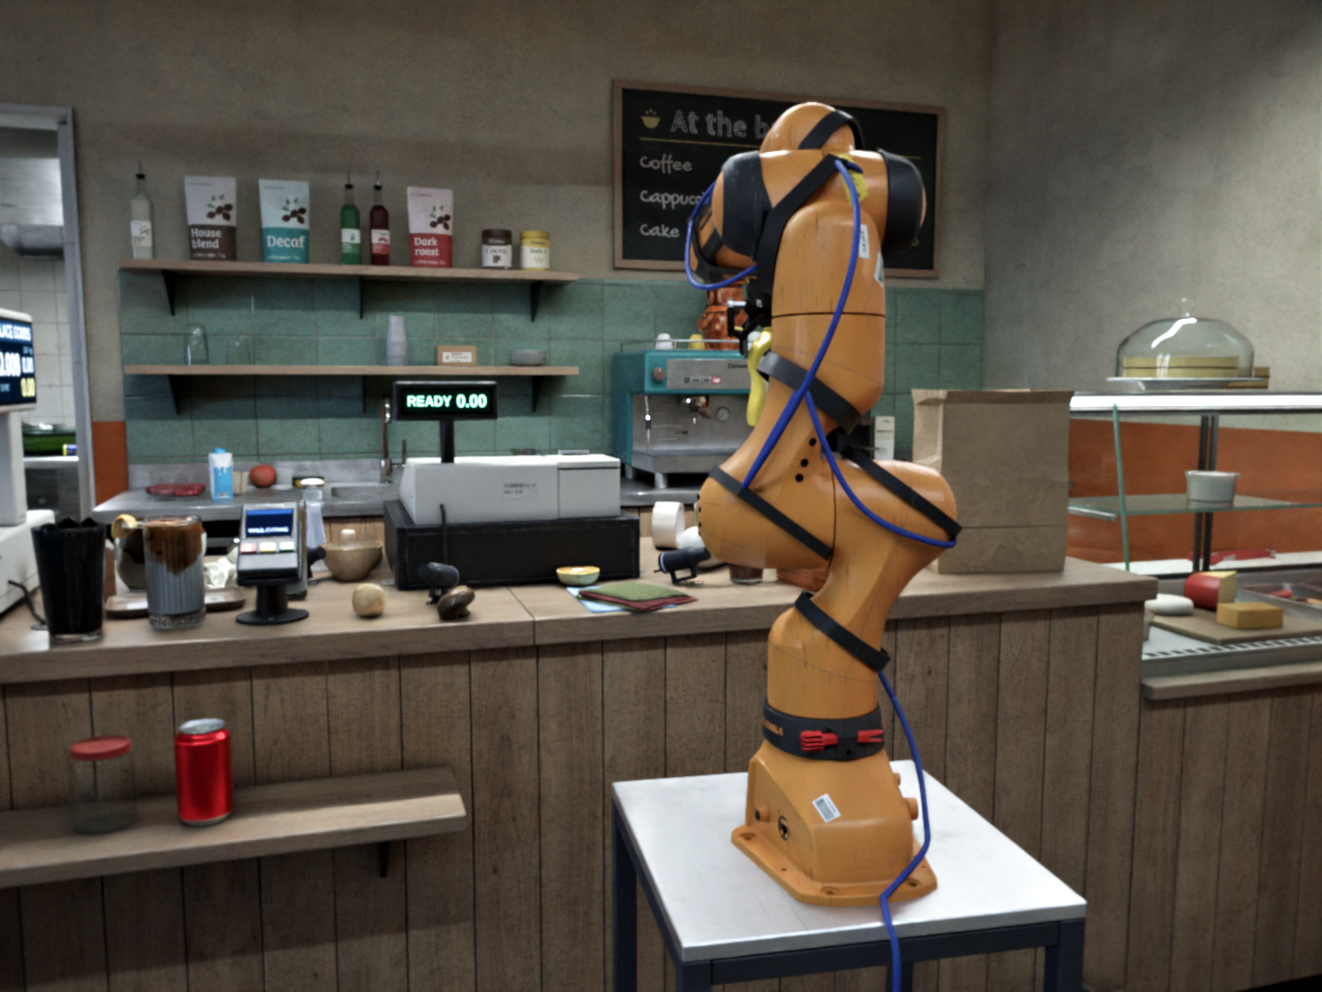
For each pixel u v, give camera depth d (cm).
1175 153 342.9
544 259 373.5
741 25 402.1
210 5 349.3
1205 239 332.4
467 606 156.5
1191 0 334.6
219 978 152.6
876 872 99.6
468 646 154.8
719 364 362.5
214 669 147.7
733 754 172.5
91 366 350.7
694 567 182.3
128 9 342.5
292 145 361.1
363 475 378.3
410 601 169.1
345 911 156.8
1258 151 312.6
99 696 143.8
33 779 142.5
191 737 135.3
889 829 100.5
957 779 185.6
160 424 357.8
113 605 162.0
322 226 366.7
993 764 187.5
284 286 364.3
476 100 377.0
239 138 356.1
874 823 100.3
